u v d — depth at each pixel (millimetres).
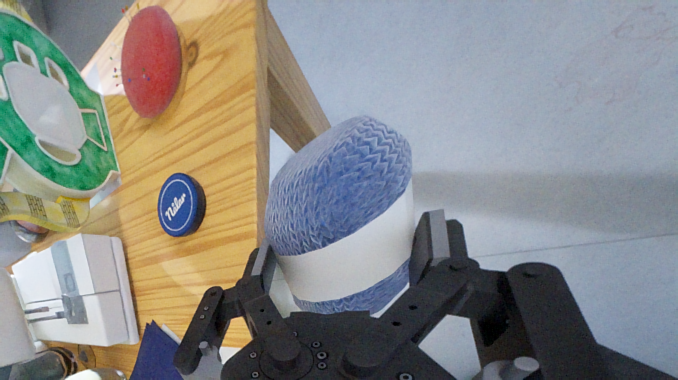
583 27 447
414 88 585
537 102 497
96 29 1038
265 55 213
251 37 199
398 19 566
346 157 102
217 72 222
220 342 150
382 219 110
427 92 576
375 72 613
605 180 482
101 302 344
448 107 565
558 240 535
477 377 84
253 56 203
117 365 500
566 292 78
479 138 553
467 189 587
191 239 296
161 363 397
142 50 221
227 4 202
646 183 459
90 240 319
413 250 124
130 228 352
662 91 425
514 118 519
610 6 428
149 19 210
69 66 276
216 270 290
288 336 100
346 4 606
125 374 493
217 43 215
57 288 395
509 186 550
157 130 276
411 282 120
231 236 265
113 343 370
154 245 335
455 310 103
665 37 410
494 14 494
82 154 289
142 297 385
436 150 596
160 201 282
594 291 529
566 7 450
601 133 469
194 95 240
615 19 429
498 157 546
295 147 435
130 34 224
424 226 113
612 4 426
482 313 97
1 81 229
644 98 436
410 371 84
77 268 339
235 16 201
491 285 92
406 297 92
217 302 138
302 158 117
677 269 468
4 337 269
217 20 209
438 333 702
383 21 580
